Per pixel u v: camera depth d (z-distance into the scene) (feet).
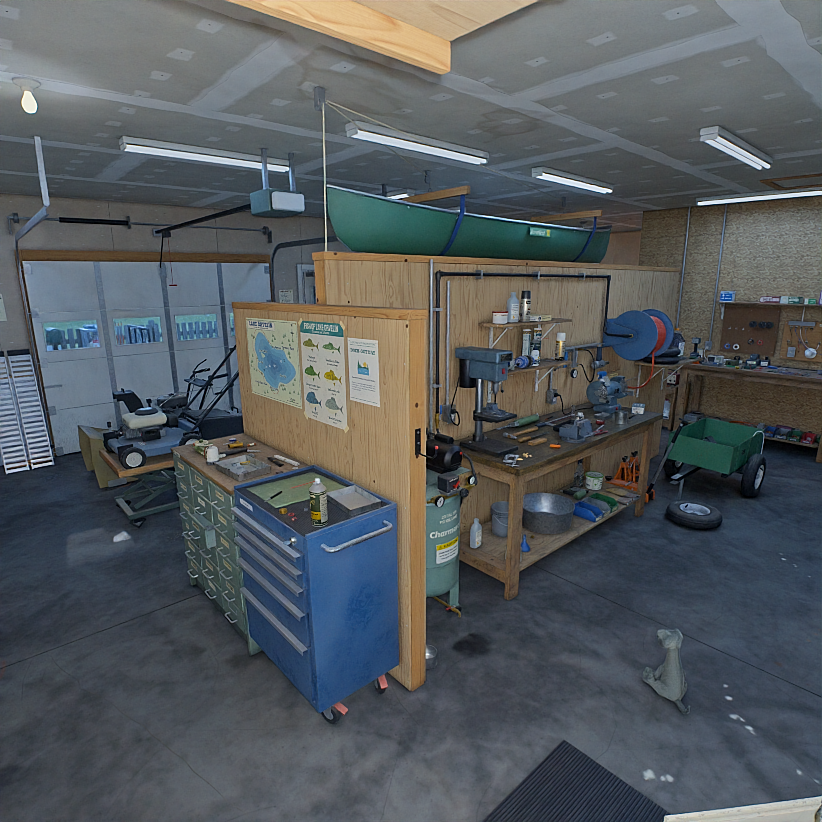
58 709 7.436
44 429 17.795
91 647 8.777
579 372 13.858
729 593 10.230
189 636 9.097
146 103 8.744
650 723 7.191
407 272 9.284
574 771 6.469
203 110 9.194
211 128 10.295
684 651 8.622
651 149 12.060
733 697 7.607
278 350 9.081
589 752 6.756
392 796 6.188
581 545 12.241
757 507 14.169
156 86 8.010
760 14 5.806
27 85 7.523
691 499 14.765
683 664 8.321
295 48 6.809
